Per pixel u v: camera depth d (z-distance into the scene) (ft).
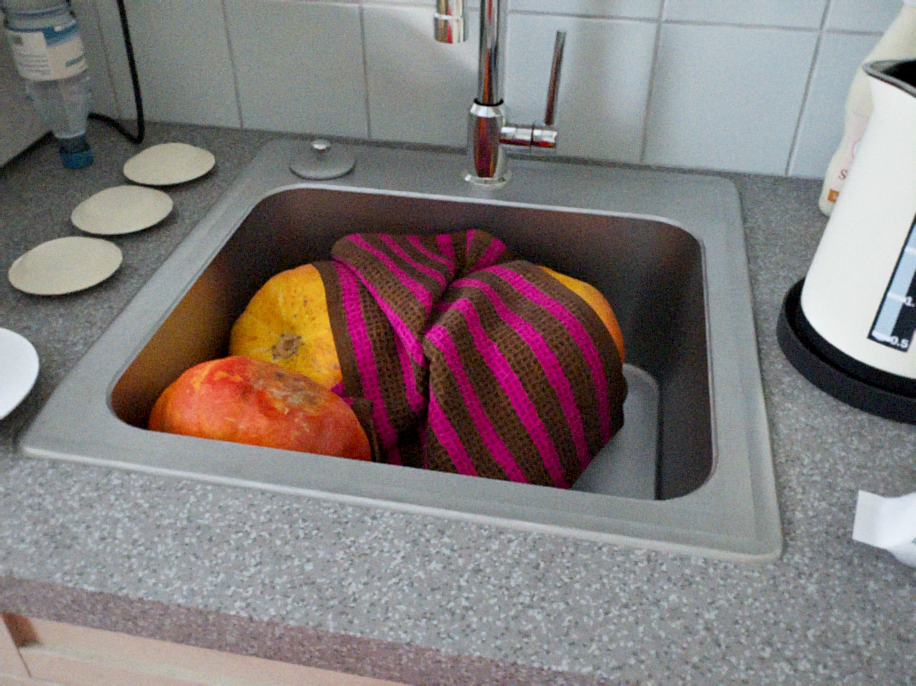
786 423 2.039
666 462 2.622
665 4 2.795
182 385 2.158
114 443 1.964
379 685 1.956
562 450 2.368
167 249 2.644
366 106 3.188
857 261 1.999
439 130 3.189
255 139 3.274
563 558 1.724
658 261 2.870
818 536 1.771
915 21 2.440
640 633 1.589
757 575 1.693
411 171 3.051
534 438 2.330
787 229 2.757
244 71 3.198
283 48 3.119
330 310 2.506
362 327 2.469
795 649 1.565
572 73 2.978
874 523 1.712
